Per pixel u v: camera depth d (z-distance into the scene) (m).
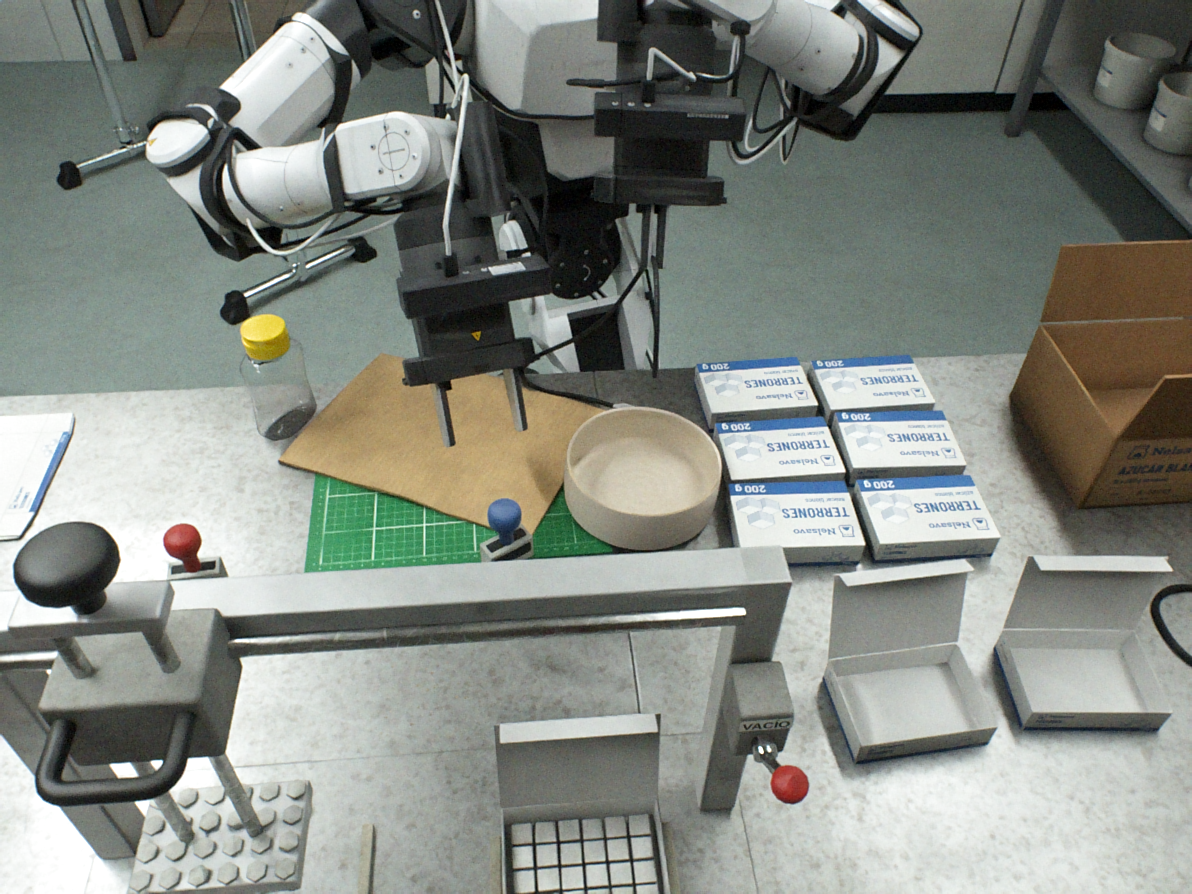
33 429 1.078
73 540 0.443
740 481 1.012
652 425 1.060
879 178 3.243
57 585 0.429
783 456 1.034
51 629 0.460
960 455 1.041
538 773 0.729
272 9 4.175
